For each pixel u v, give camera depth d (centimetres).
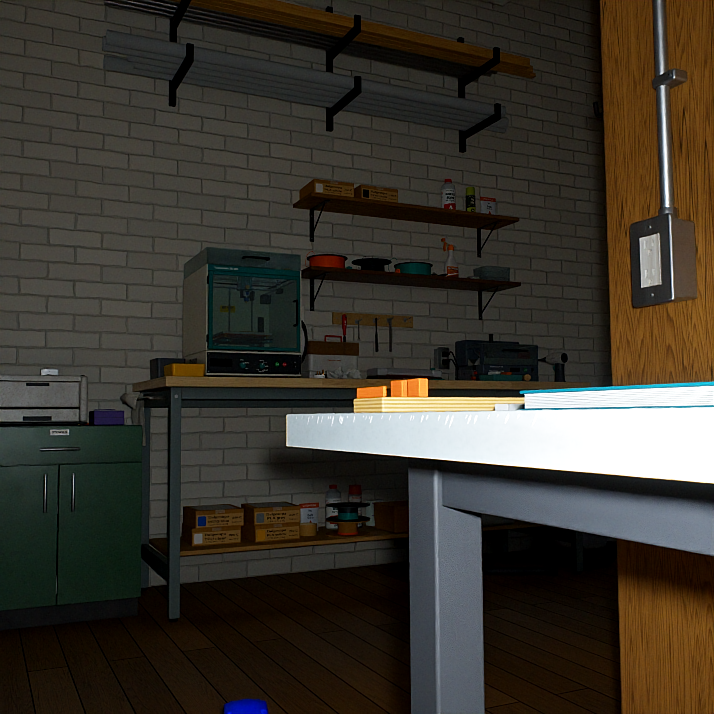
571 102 479.1
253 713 140.4
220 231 379.2
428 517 56.2
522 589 342.3
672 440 27.7
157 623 290.1
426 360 423.1
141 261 362.2
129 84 365.3
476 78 432.3
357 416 50.8
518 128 460.4
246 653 252.6
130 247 360.5
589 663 239.6
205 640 267.6
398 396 62.2
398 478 411.0
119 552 294.7
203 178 377.4
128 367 356.4
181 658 247.7
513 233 453.5
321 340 397.8
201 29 382.0
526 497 47.1
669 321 108.7
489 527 379.0
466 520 56.5
